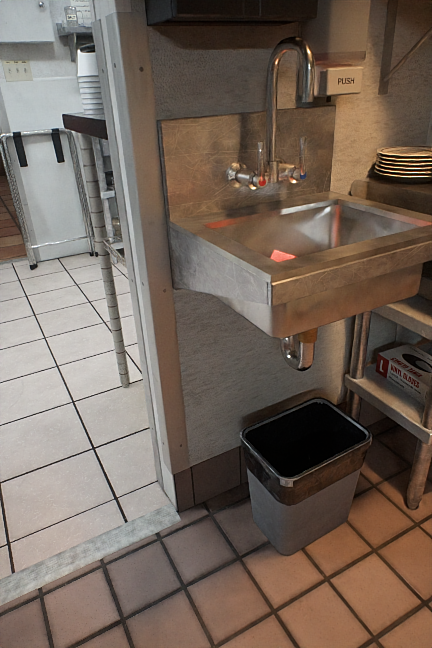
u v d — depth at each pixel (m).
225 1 0.738
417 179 1.046
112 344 2.247
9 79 2.843
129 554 1.240
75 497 1.419
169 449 1.234
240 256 0.740
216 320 1.140
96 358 2.138
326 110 1.027
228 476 1.393
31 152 3.060
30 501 1.413
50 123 3.046
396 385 1.344
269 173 0.945
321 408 1.301
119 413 1.772
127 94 0.834
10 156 3.010
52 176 3.180
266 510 1.195
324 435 1.321
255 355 1.251
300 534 1.185
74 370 2.056
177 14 0.713
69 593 1.150
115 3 0.770
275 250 0.934
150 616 1.091
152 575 1.182
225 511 1.346
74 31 2.739
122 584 1.165
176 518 1.329
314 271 0.699
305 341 0.981
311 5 0.808
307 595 1.118
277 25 0.905
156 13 0.764
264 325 0.793
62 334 2.362
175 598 1.127
